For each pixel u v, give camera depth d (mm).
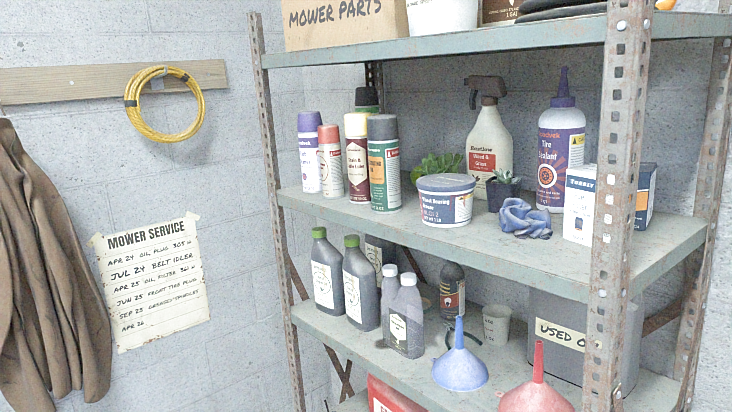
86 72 1328
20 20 1234
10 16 1220
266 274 1829
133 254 1504
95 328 1452
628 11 547
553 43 623
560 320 971
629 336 897
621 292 639
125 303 1513
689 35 650
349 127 1074
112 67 1366
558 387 982
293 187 1315
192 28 1507
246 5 1606
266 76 1229
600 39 579
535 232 835
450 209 901
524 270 734
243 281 1772
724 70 810
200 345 1705
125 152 1444
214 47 1561
